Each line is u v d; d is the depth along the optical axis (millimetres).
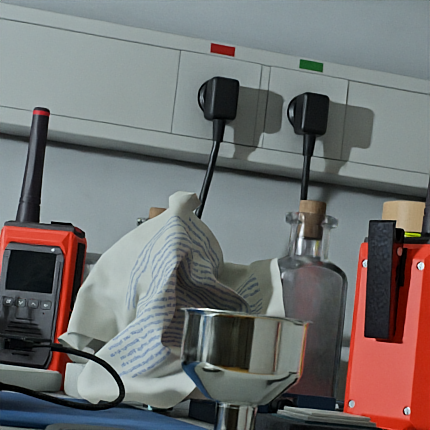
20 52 1152
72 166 1220
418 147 1260
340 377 1283
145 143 1179
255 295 792
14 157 1205
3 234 931
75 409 642
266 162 1212
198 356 501
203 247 786
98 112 1169
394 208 1164
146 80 1185
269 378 497
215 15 1274
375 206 1309
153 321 723
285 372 500
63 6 1229
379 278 735
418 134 1261
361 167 1240
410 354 729
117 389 737
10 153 1204
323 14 1308
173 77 1192
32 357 911
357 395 747
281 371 499
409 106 1261
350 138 1240
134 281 770
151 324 723
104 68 1174
